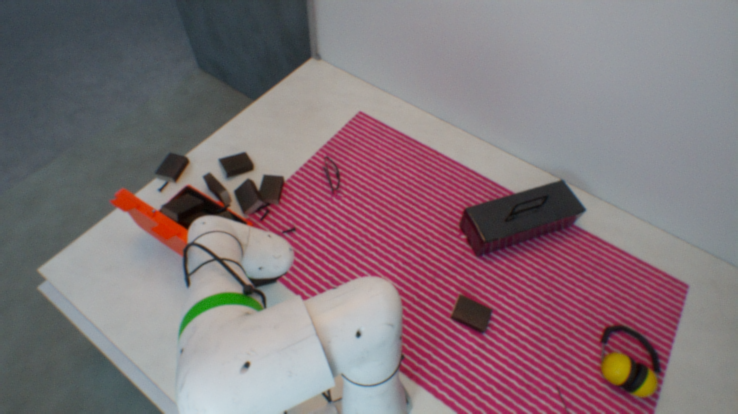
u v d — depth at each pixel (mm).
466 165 1448
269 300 1149
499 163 1458
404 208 1336
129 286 1159
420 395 1023
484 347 1094
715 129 1028
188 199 1239
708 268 1248
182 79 2701
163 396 1007
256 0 1916
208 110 2547
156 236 1146
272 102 1597
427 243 1266
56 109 2515
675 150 1123
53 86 2629
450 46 1325
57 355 1712
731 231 1186
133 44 2896
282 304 502
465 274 1211
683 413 1019
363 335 482
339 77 1693
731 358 1098
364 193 1365
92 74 2705
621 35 1009
